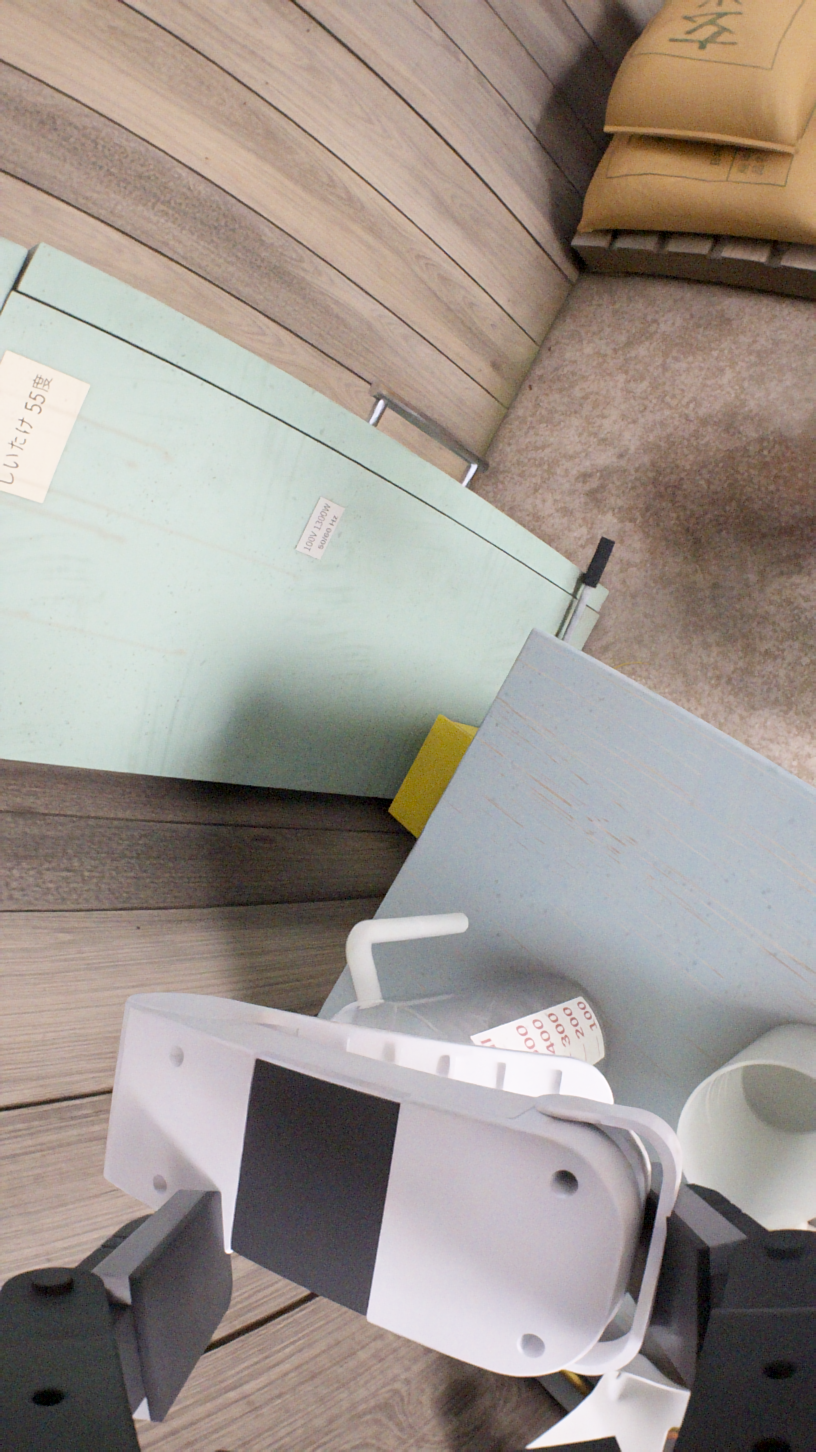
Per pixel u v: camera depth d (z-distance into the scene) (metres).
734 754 0.318
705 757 0.328
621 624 1.267
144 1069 0.112
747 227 0.951
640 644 1.236
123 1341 0.057
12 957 0.487
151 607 0.694
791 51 0.664
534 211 1.238
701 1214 0.070
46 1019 0.451
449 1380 0.314
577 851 0.371
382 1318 0.077
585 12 0.975
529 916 0.385
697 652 1.159
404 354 1.268
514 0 0.892
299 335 1.113
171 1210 0.085
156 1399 0.057
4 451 0.514
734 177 0.891
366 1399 0.289
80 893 0.600
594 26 1.008
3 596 0.582
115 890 0.632
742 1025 0.295
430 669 1.036
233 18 0.699
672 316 1.237
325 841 0.974
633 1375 0.257
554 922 0.374
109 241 0.828
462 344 1.339
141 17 0.630
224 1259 0.091
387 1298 0.077
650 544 1.241
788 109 0.721
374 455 0.770
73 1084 0.412
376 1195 0.084
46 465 0.545
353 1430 0.267
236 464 0.668
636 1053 0.329
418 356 1.290
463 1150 0.080
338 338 1.162
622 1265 0.068
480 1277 0.073
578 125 1.158
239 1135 0.098
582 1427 0.263
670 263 1.176
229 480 0.673
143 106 0.725
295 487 0.728
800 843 0.290
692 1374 0.057
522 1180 0.075
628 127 0.944
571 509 1.370
